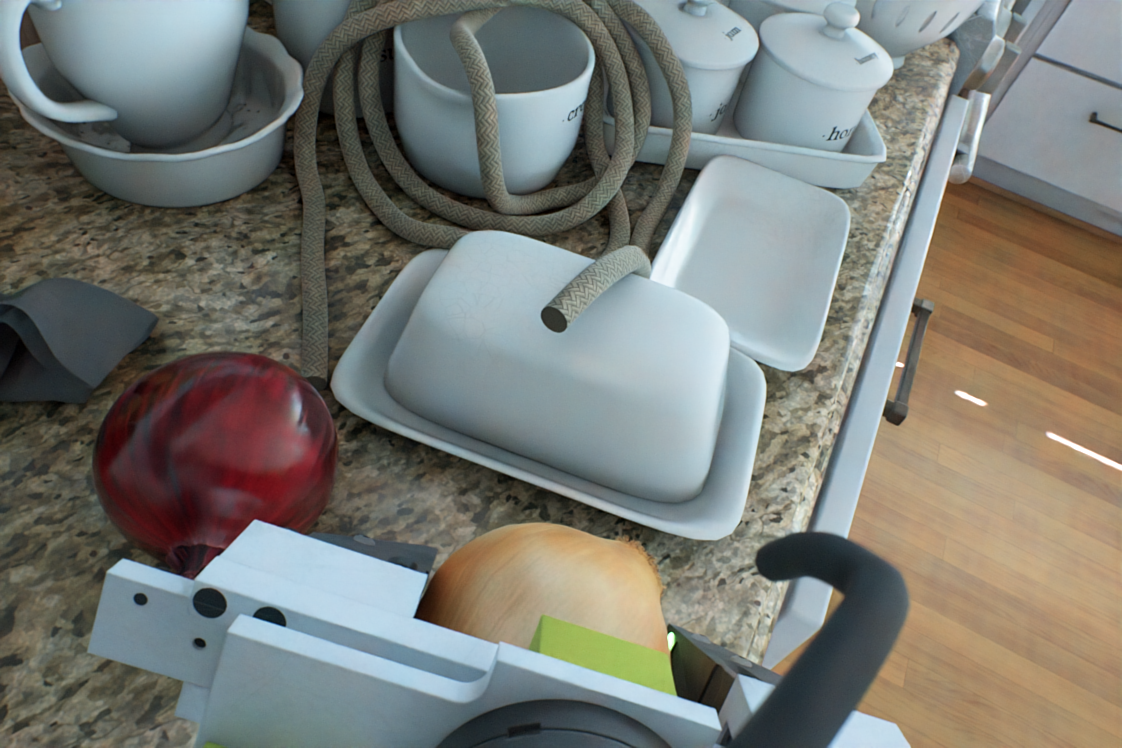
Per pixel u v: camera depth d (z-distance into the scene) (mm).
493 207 418
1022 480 1606
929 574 1425
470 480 339
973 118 902
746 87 519
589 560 208
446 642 157
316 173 433
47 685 262
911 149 579
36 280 367
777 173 495
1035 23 1921
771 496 361
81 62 343
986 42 708
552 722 136
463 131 411
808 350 399
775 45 482
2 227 384
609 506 322
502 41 481
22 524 294
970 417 1695
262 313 377
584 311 320
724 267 448
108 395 335
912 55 680
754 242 467
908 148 579
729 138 489
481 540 220
